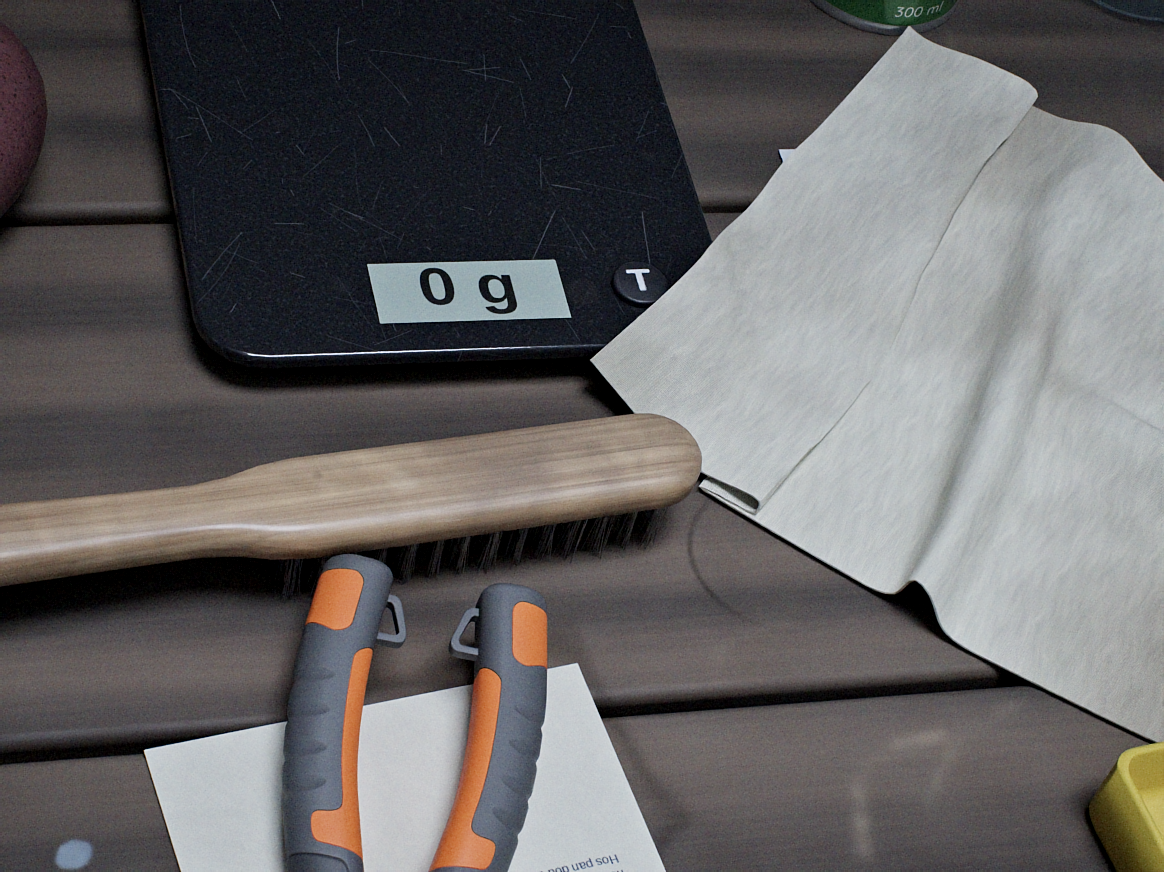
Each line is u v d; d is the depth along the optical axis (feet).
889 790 2.445
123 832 2.257
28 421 2.514
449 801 2.335
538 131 2.822
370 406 2.611
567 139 2.823
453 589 2.490
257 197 2.678
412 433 2.600
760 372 2.714
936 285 2.867
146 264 2.670
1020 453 2.708
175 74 2.766
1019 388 2.709
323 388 2.613
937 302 2.851
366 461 2.415
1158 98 3.160
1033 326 2.767
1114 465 2.731
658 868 2.335
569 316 2.659
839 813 2.417
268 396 2.593
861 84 3.055
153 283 2.656
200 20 2.825
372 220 2.690
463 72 2.857
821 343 2.768
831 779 2.439
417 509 2.393
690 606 2.534
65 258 2.653
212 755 2.316
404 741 2.366
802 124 3.003
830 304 2.806
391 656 2.427
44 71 2.813
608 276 2.707
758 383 2.707
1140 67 3.191
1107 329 2.877
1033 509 2.688
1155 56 3.210
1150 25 3.246
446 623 2.463
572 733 2.407
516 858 2.312
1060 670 2.565
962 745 2.494
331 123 2.767
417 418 2.613
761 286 2.800
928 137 3.001
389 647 2.350
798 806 2.413
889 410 2.735
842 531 2.620
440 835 2.312
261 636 2.412
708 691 2.480
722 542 2.592
